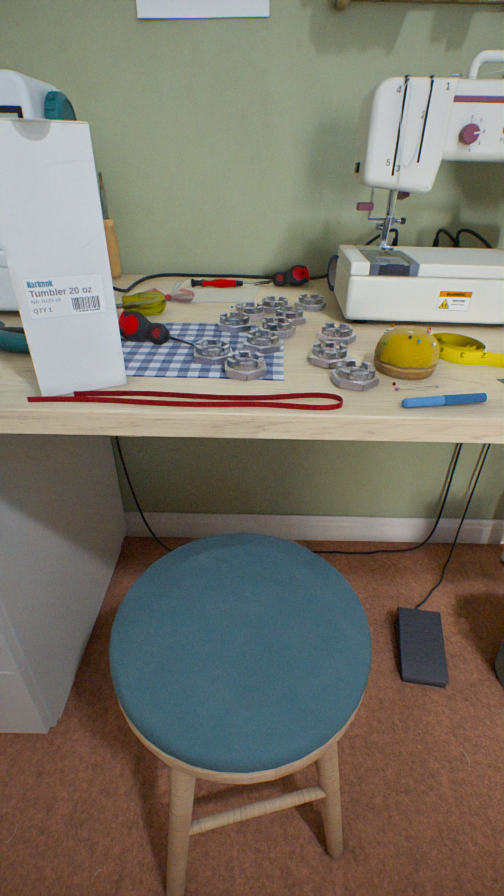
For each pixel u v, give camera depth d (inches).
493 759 33.78
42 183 14.28
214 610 22.57
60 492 33.02
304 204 34.90
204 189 34.44
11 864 28.30
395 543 52.91
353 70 30.57
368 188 34.28
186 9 28.97
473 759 33.76
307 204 34.90
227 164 33.55
